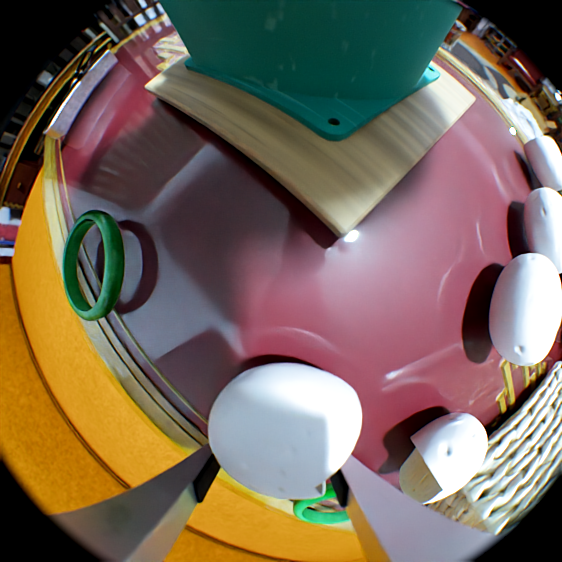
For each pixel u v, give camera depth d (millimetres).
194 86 72
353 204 72
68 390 297
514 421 66
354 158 71
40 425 178
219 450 52
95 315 81
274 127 72
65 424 283
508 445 53
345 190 72
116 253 81
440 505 67
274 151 72
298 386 60
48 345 296
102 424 292
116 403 279
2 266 244
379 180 71
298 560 316
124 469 304
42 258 282
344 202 72
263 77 59
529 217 63
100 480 238
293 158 72
